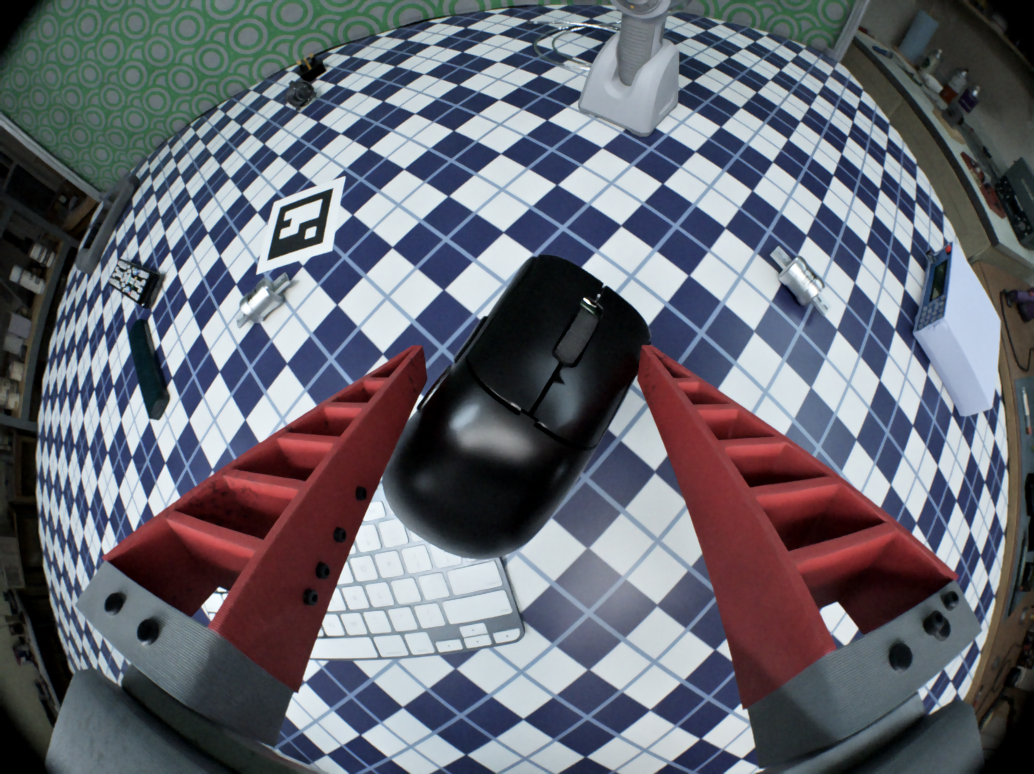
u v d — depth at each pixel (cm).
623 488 23.0
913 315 22.6
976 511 16.3
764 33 35.0
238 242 32.2
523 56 34.6
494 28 37.4
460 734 19.5
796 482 5.3
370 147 32.7
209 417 27.6
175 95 37.6
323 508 6.0
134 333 29.8
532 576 22.3
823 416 22.2
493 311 11.8
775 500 5.2
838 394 22.4
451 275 27.8
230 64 37.1
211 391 28.2
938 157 39.7
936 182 44.2
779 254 24.0
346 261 29.3
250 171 35.3
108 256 39.4
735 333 24.5
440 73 35.1
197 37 27.8
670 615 20.6
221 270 31.6
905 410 21.0
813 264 25.0
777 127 29.0
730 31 34.9
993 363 15.1
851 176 26.8
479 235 28.3
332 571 6.0
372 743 19.5
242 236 32.3
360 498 7.4
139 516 26.3
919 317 22.0
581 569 22.1
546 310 11.6
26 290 105.4
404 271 28.3
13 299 87.7
